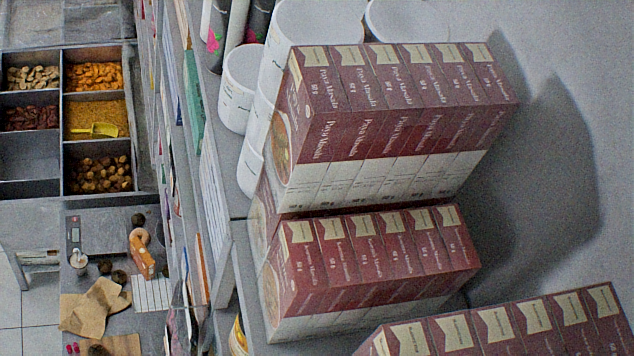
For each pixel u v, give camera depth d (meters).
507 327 0.403
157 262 2.372
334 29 0.636
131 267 2.355
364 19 0.654
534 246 0.640
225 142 0.914
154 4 1.822
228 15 0.883
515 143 0.668
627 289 0.493
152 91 2.296
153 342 2.184
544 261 0.622
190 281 1.452
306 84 0.528
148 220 2.479
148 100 2.303
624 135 0.493
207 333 1.125
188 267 1.473
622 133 0.495
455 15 0.775
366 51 0.558
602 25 0.508
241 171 0.844
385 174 0.609
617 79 0.496
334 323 0.702
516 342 0.396
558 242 0.597
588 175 0.546
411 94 0.529
